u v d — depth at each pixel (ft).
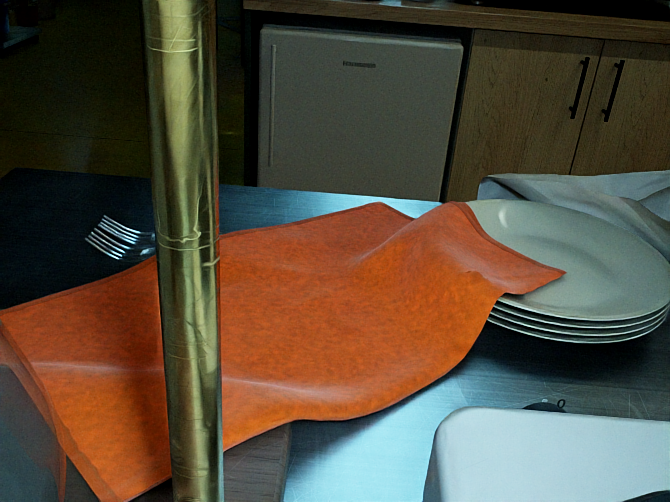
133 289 1.424
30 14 17.871
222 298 1.409
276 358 1.243
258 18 6.152
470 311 1.285
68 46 16.314
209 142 0.418
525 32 5.714
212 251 0.457
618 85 5.883
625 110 5.988
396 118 5.982
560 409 0.957
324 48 5.709
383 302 1.428
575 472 0.795
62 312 1.331
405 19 5.627
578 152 6.199
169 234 0.440
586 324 1.264
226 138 11.200
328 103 5.942
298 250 1.621
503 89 5.944
